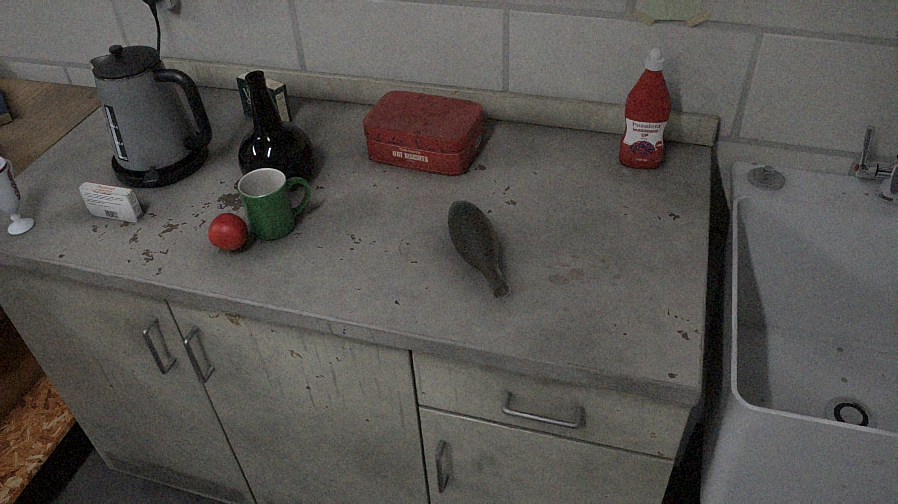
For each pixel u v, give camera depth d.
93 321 1.327
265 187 1.218
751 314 1.460
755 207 1.311
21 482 1.641
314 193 1.298
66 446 1.971
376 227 1.219
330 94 1.531
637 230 1.184
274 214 1.170
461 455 1.260
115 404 1.534
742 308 1.458
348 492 1.483
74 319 1.344
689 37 1.265
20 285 1.321
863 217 1.260
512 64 1.400
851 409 1.309
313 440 1.379
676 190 1.260
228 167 1.373
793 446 0.992
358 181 1.320
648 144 1.272
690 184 1.271
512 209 1.239
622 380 0.970
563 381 1.046
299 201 1.282
